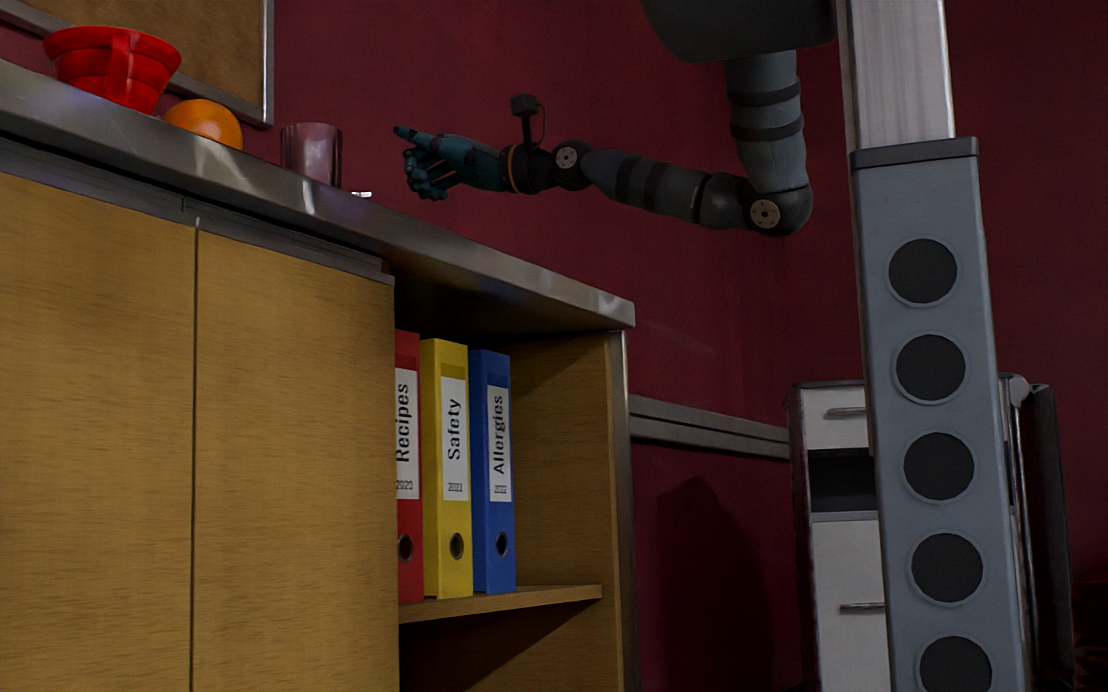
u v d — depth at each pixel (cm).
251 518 110.4
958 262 95.4
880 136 99.8
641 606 291.6
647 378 309.1
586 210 286.7
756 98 133.1
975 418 93.5
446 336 189.0
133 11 162.0
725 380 361.7
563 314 174.5
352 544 123.2
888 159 97.9
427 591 151.5
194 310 107.2
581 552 184.9
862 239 97.9
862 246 97.8
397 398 146.7
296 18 195.6
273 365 115.3
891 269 96.8
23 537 88.8
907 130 99.2
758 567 371.1
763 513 380.7
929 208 96.7
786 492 404.4
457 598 150.9
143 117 100.6
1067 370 386.8
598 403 186.8
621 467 186.0
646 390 307.7
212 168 107.3
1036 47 403.4
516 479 191.1
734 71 133.5
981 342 94.2
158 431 101.5
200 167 106.0
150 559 99.4
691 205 143.9
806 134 433.4
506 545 166.2
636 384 302.4
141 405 100.2
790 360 424.2
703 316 350.4
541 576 187.2
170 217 105.3
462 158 153.9
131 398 99.3
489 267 149.2
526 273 157.7
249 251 113.9
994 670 90.6
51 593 90.5
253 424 112.0
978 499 92.7
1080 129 394.3
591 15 300.9
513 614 188.4
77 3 153.6
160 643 99.4
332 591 119.6
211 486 106.4
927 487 93.8
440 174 160.3
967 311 94.8
